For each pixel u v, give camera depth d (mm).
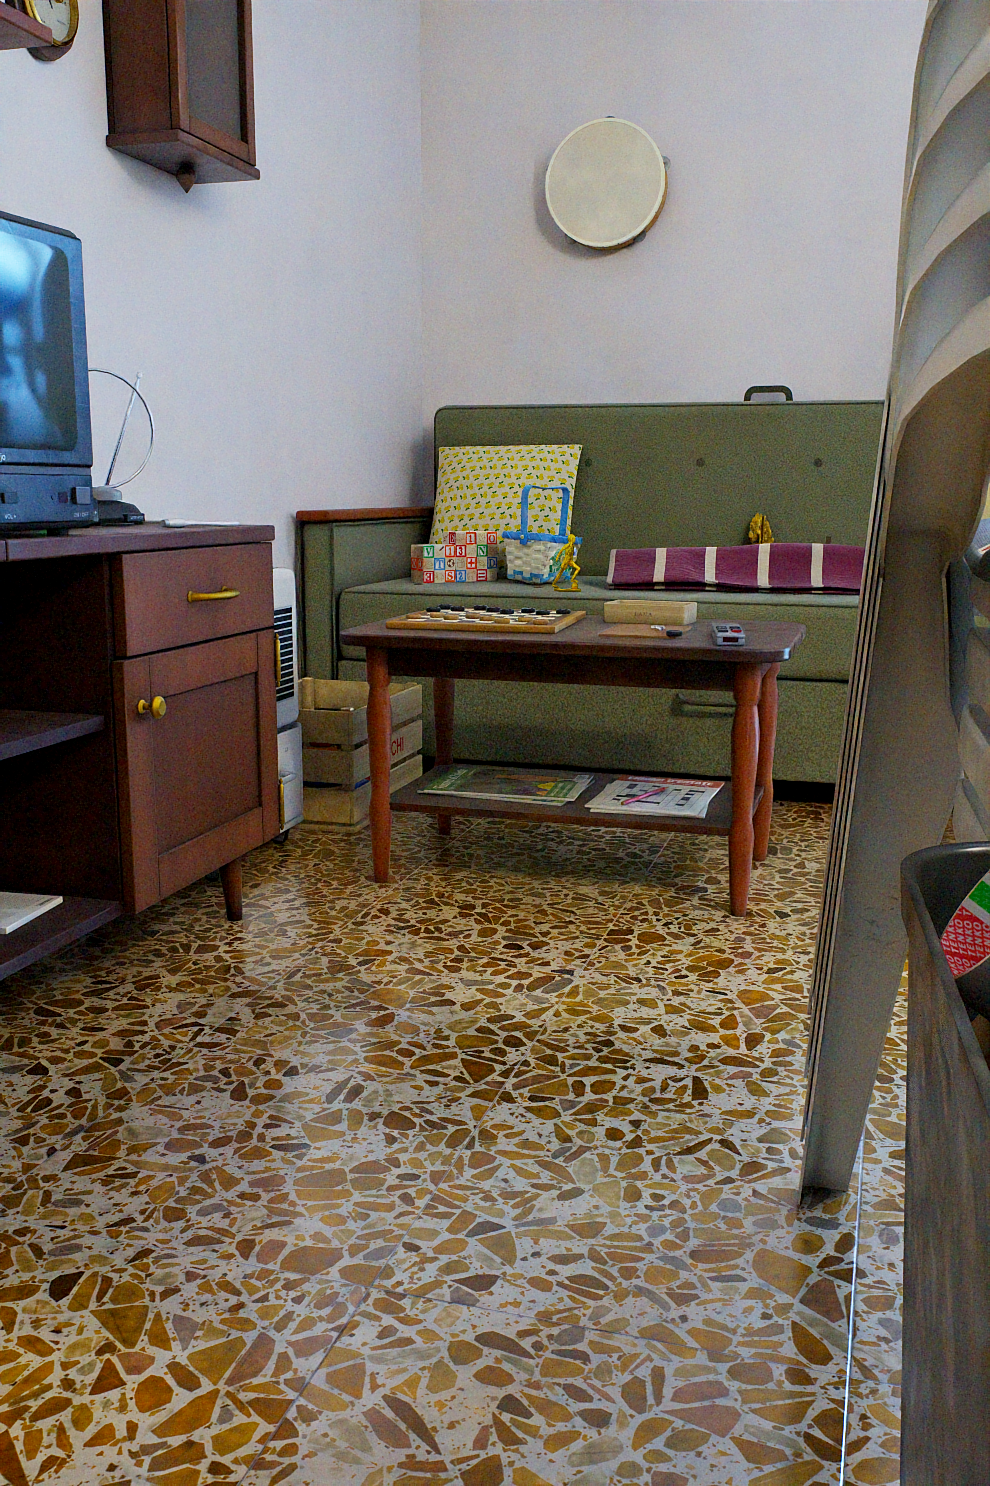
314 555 3059
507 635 2172
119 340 2353
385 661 2229
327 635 3089
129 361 2387
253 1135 1407
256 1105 1475
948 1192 496
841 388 3512
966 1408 451
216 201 2649
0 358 1397
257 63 2777
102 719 1668
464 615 2379
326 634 3089
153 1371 1031
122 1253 1189
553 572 3184
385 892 2255
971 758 1035
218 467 2721
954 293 725
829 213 3442
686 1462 937
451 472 3506
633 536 3511
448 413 3597
